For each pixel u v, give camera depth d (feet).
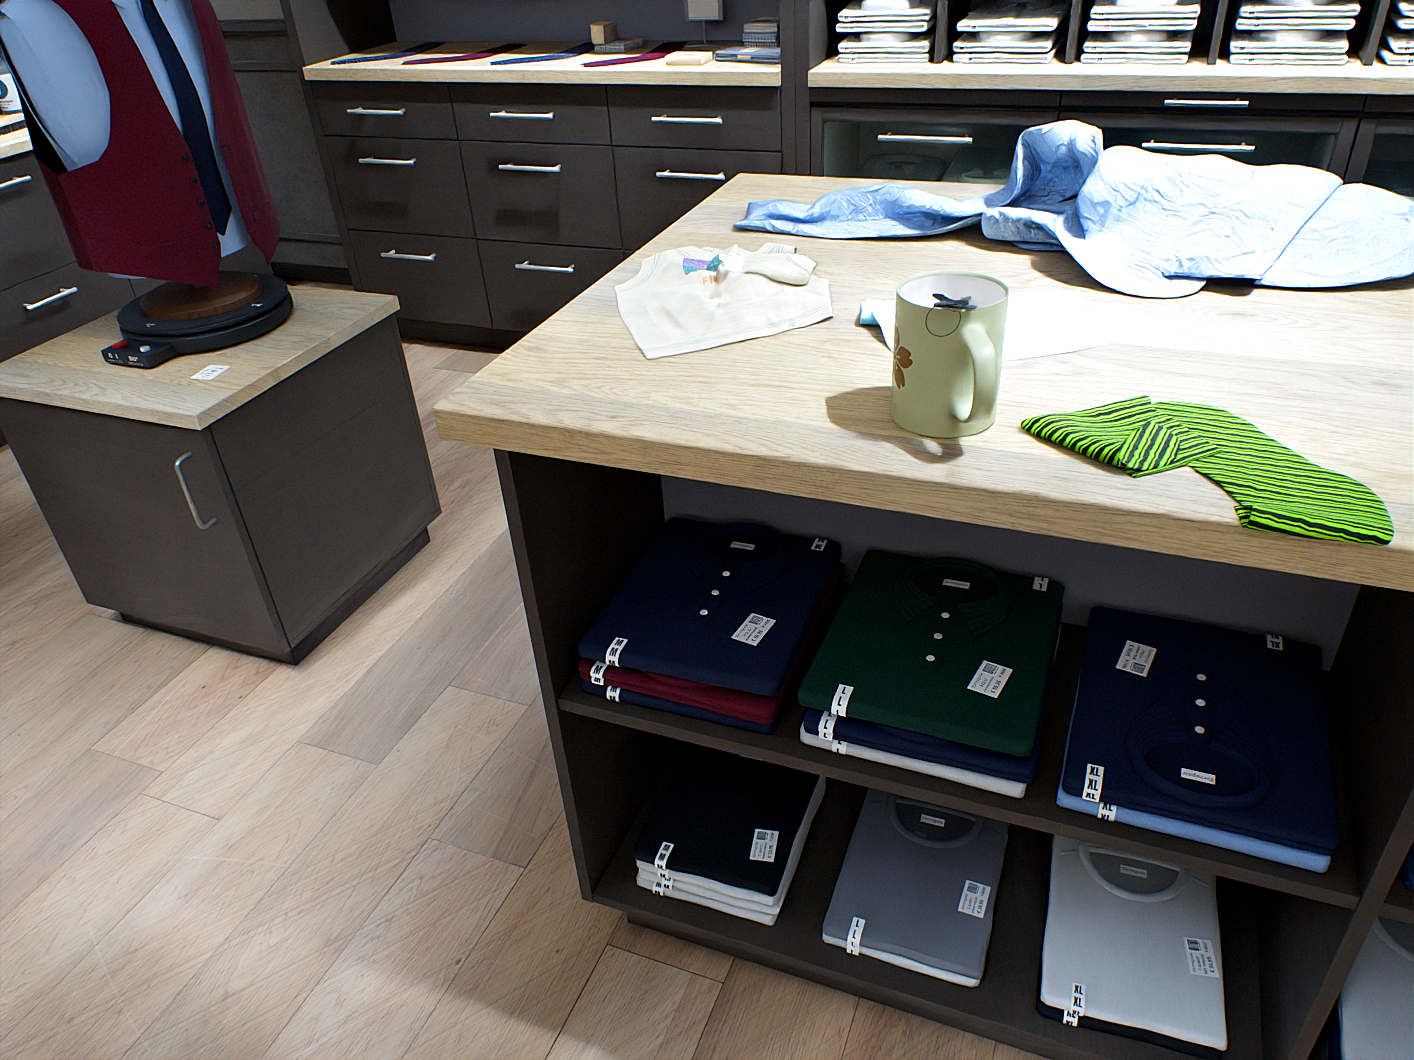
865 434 3.090
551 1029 4.770
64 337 6.928
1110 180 3.916
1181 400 3.150
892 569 4.383
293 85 12.304
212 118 6.219
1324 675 4.076
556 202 10.007
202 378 6.202
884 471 2.908
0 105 10.696
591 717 4.573
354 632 7.360
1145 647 4.004
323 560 7.013
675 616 4.205
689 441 3.119
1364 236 3.775
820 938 4.642
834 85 8.387
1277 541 2.579
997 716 3.620
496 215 10.345
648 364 3.608
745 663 3.934
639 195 9.634
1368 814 3.305
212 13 6.137
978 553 4.421
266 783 6.180
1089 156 3.997
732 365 3.559
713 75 8.714
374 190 10.746
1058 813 3.585
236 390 6.038
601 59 9.529
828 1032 4.679
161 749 6.477
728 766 5.158
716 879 4.646
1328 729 3.614
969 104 8.195
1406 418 2.977
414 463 7.771
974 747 3.662
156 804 6.093
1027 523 2.818
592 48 10.035
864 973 4.486
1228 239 3.797
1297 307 3.685
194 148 6.132
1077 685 4.112
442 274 10.999
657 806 4.986
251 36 12.158
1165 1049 4.130
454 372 11.052
